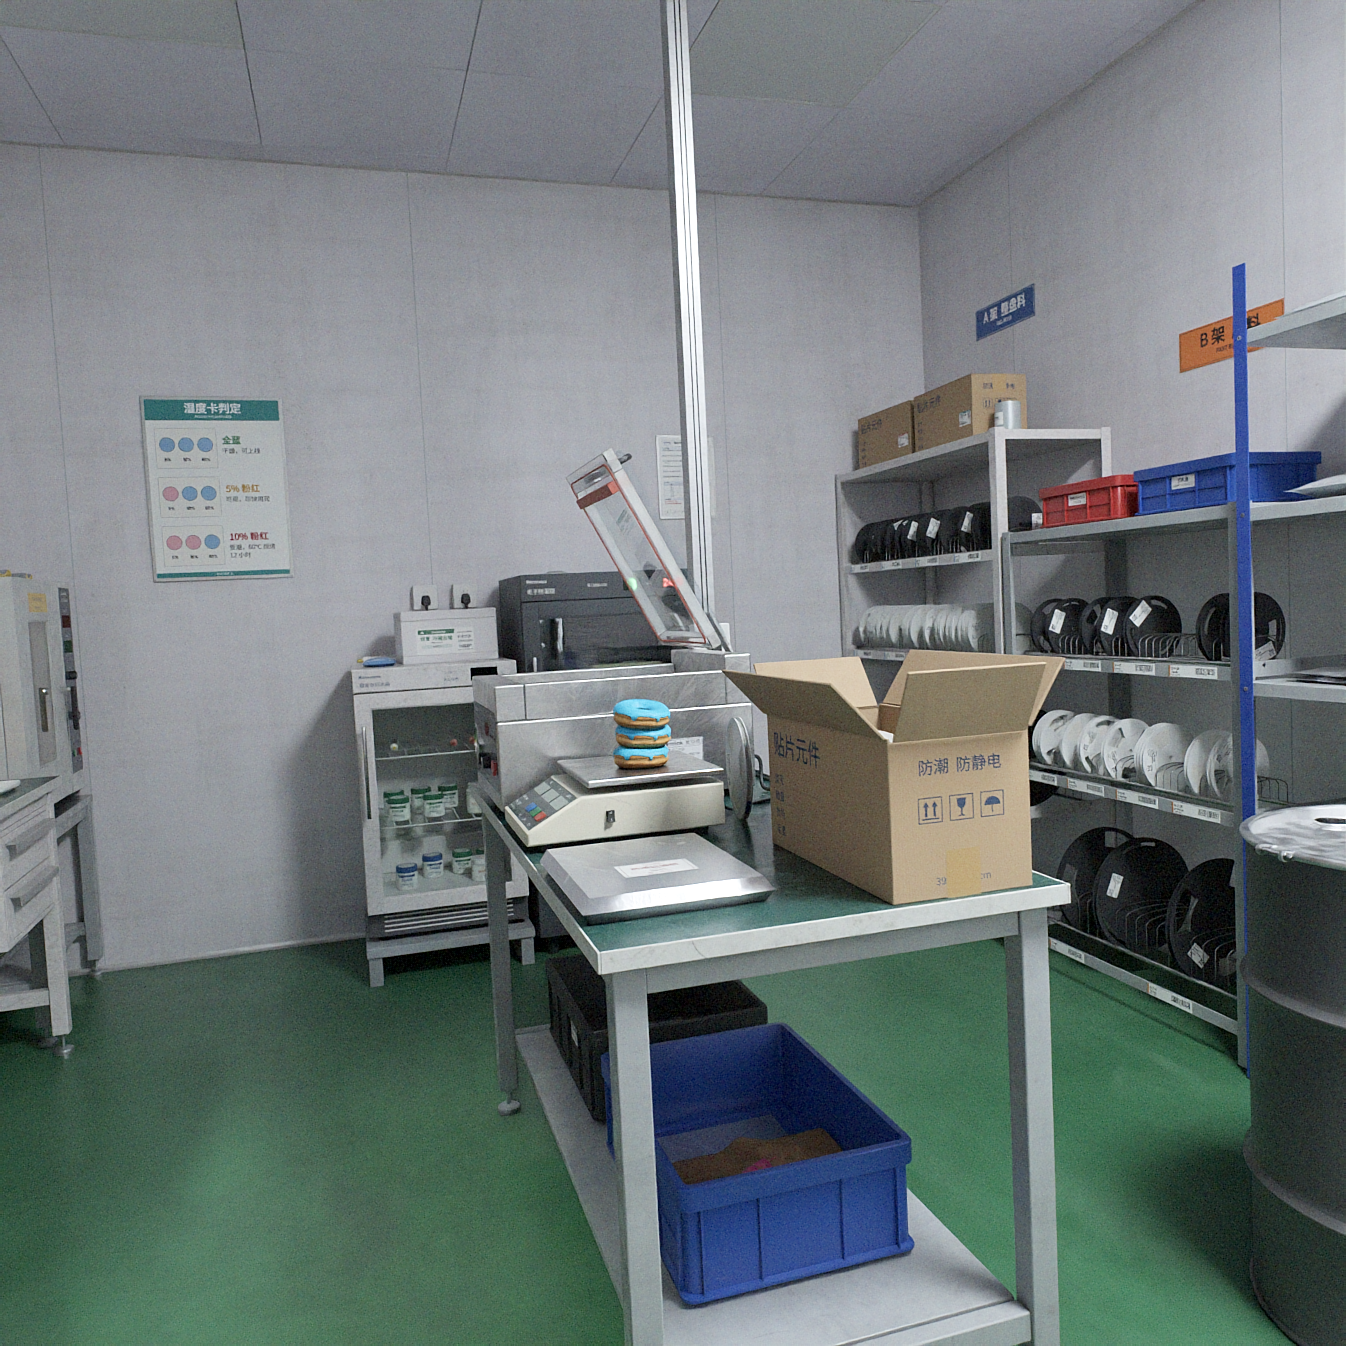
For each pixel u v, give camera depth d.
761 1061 1.957
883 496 4.361
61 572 3.490
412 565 3.819
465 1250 1.902
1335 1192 1.497
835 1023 2.832
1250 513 2.306
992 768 1.339
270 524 3.665
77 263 3.468
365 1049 2.813
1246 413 2.294
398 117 3.349
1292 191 2.674
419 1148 2.275
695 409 2.467
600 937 1.237
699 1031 2.007
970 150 3.813
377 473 3.771
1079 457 3.504
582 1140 1.913
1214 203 2.909
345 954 3.622
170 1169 2.238
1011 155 3.746
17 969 3.056
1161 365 3.132
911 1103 2.368
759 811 1.930
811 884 1.421
